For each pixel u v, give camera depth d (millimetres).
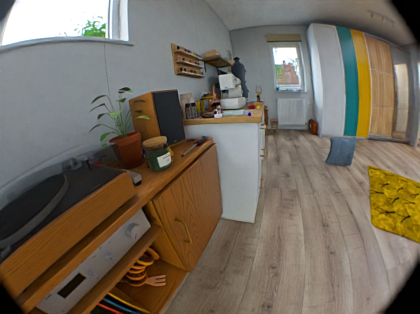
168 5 830
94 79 494
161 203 368
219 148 825
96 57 470
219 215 838
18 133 210
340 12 900
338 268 387
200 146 632
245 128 718
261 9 1649
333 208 806
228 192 919
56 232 131
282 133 2838
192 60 1273
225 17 2045
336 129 2073
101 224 236
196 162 547
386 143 1381
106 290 184
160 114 587
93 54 451
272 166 1645
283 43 2423
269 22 2122
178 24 1009
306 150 1885
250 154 760
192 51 1179
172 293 412
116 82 611
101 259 221
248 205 894
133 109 639
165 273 511
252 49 2705
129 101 636
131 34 616
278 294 417
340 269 373
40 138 303
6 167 161
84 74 440
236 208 945
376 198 627
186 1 1055
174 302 461
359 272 273
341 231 595
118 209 286
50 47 245
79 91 438
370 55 1068
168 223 393
